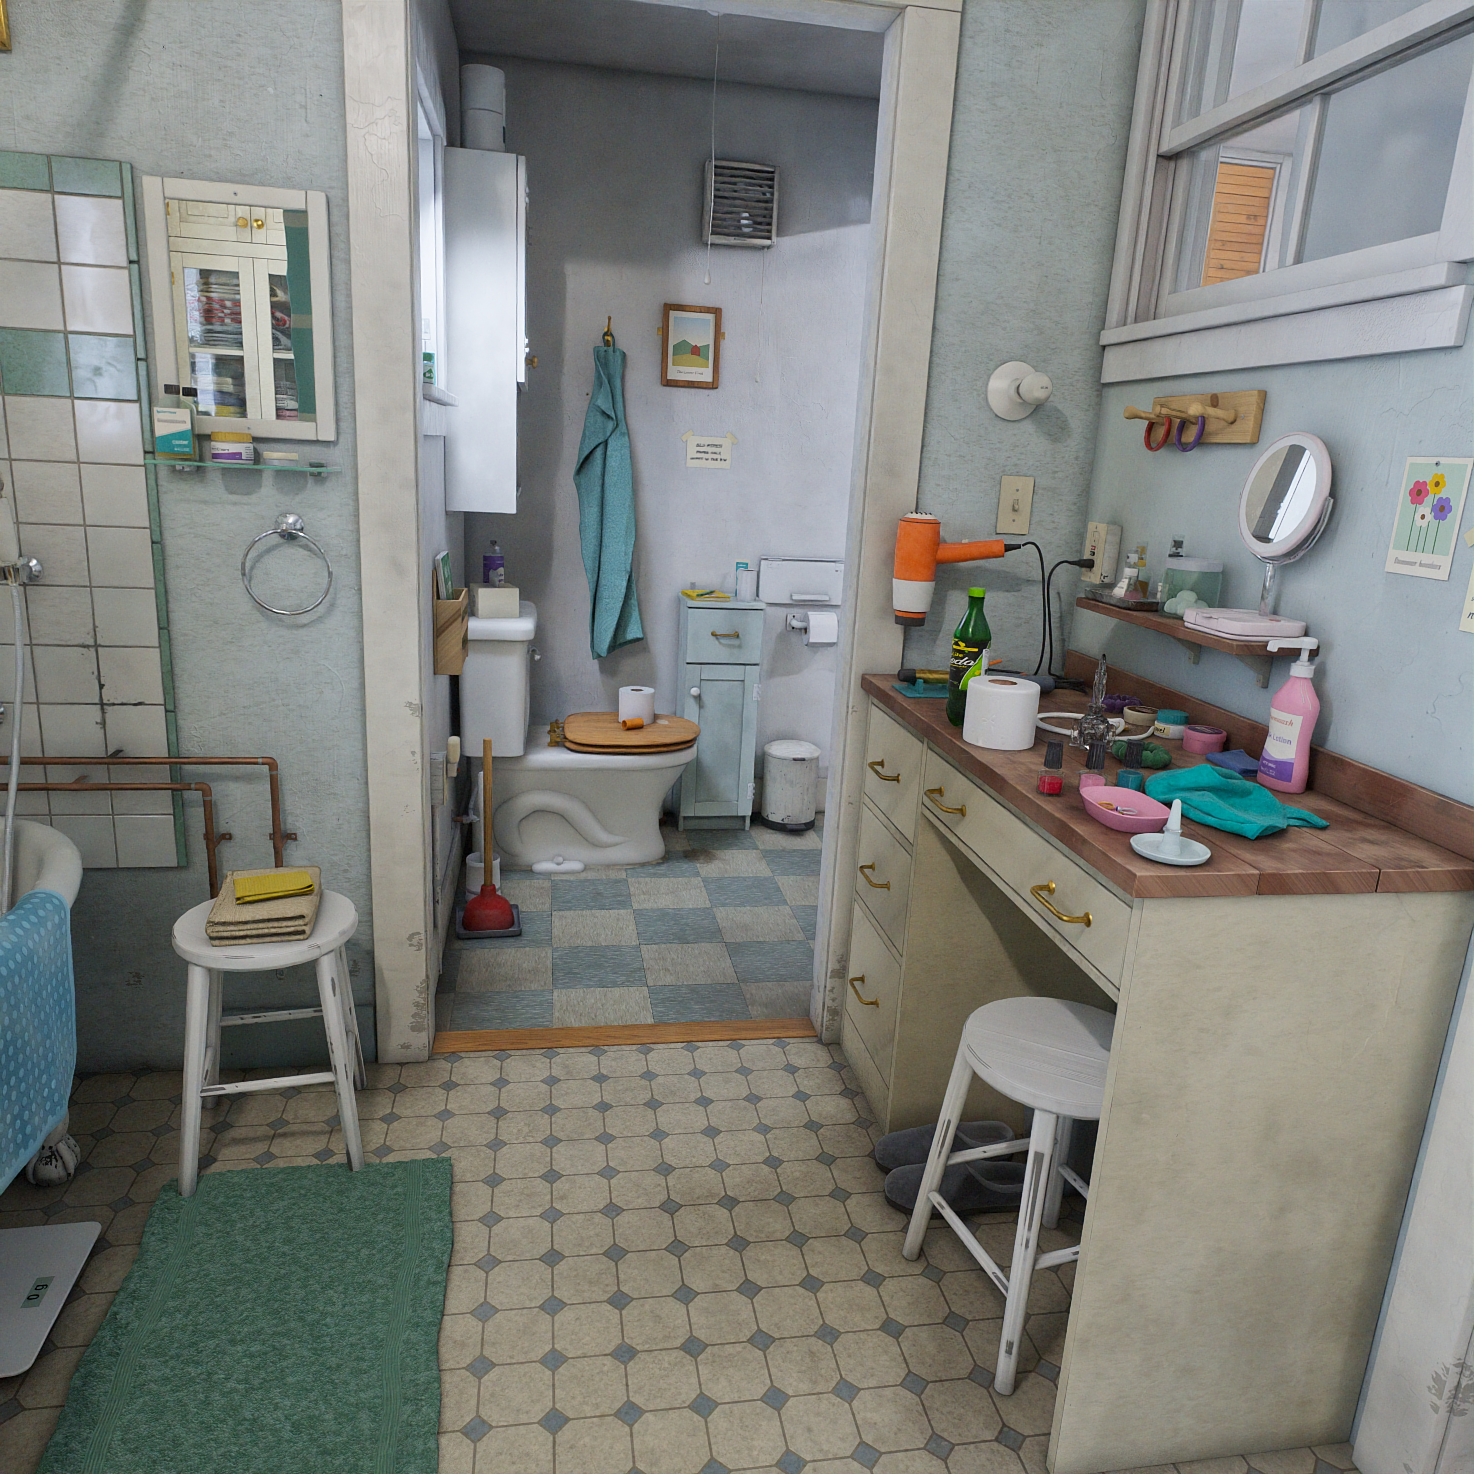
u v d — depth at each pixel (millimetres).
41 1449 1372
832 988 2387
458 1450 1401
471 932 2828
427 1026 2265
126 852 2063
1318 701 1493
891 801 2074
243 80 1784
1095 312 2122
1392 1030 1311
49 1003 1555
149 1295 1610
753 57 3113
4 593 1911
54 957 1578
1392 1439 1385
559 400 3489
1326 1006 1285
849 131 3430
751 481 3659
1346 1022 1296
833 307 3559
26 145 1756
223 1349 1527
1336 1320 1421
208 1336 1547
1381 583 1440
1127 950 1236
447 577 2635
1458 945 1295
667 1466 1395
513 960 2731
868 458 2120
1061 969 2049
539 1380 1513
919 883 1951
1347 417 1504
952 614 2232
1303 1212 1362
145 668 1984
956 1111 1684
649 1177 1946
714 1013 2527
